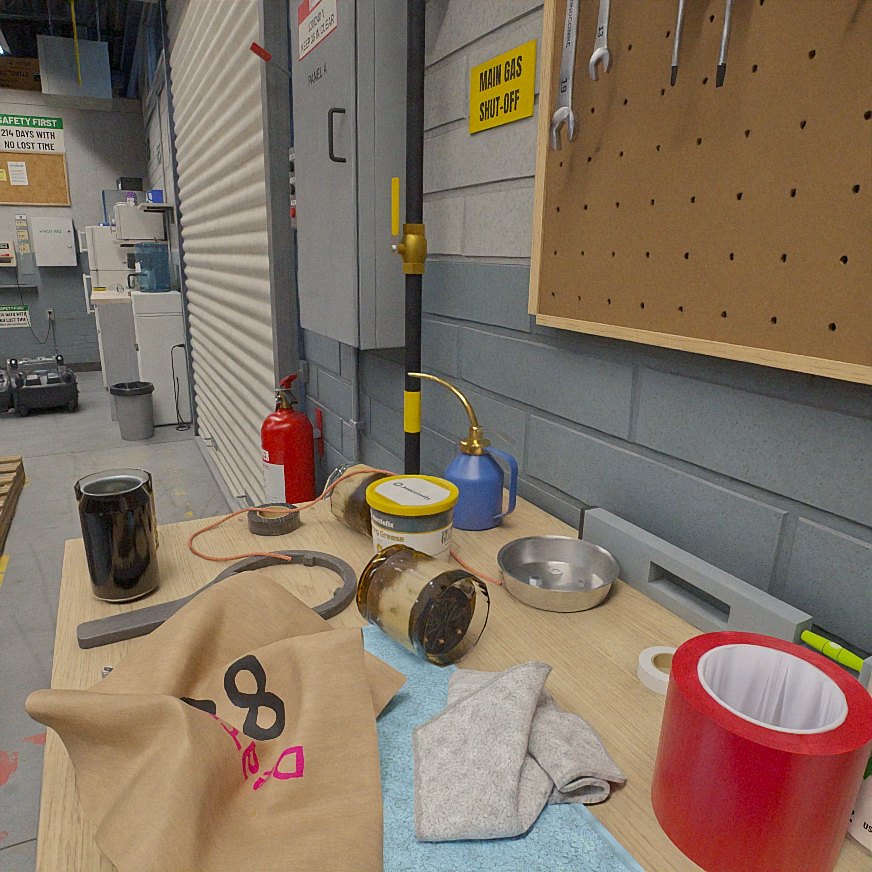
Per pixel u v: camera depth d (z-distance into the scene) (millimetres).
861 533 504
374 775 408
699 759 352
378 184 1101
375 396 1424
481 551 760
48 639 2057
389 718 475
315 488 1846
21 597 2302
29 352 6347
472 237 977
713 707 351
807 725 391
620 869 356
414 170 958
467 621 547
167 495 3315
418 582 523
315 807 391
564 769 396
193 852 327
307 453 1766
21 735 1637
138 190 5931
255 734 451
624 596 664
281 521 787
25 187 5954
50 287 6286
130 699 375
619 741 461
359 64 1032
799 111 480
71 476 3559
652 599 656
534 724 437
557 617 623
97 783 392
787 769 321
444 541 685
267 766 423
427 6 1021
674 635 595
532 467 905
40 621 2156
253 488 2625
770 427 564
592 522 728
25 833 1352
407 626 515
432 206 1079
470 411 812
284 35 1642
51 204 6085
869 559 497
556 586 678
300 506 883
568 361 807
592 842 373
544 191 767
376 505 663
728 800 341
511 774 380
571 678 532
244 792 399
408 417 1070
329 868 331
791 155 491
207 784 357
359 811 391
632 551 675
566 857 364
